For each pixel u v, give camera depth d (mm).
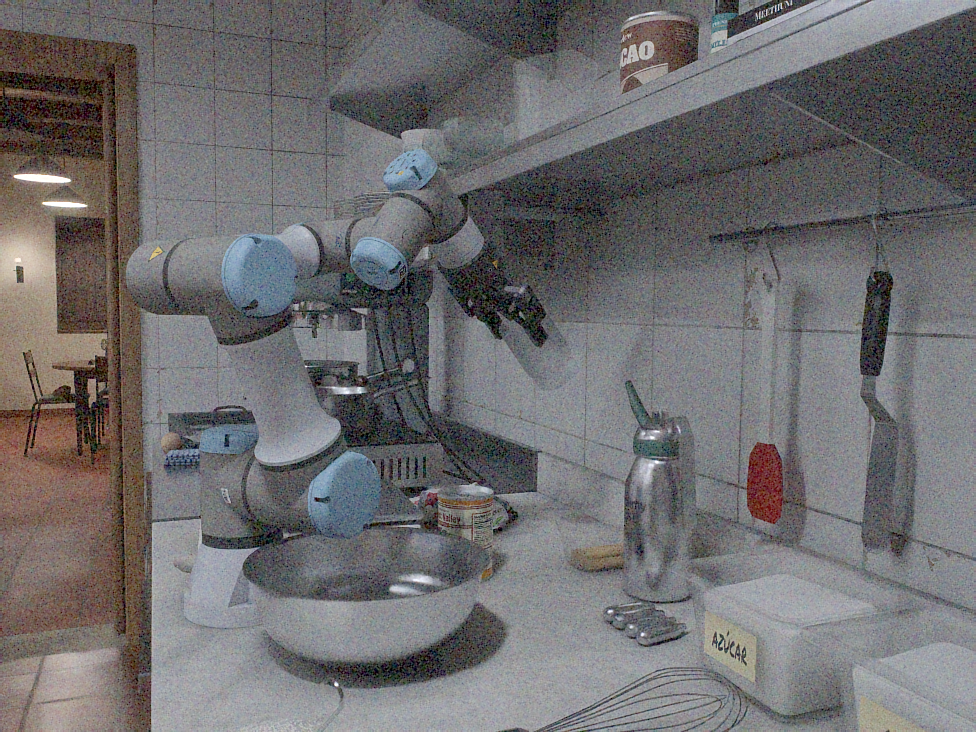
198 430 2605
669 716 699
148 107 2922
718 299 1091
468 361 1962
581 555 1076
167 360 3003
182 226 2991
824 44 517
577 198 1346
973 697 535
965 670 591
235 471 877
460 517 1028
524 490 1578
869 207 859
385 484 1265
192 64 2967
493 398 1821
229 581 887
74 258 9297
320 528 817
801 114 762
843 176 890
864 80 649
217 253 730
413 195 930
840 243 896
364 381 1855
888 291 782
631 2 1275
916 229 807
